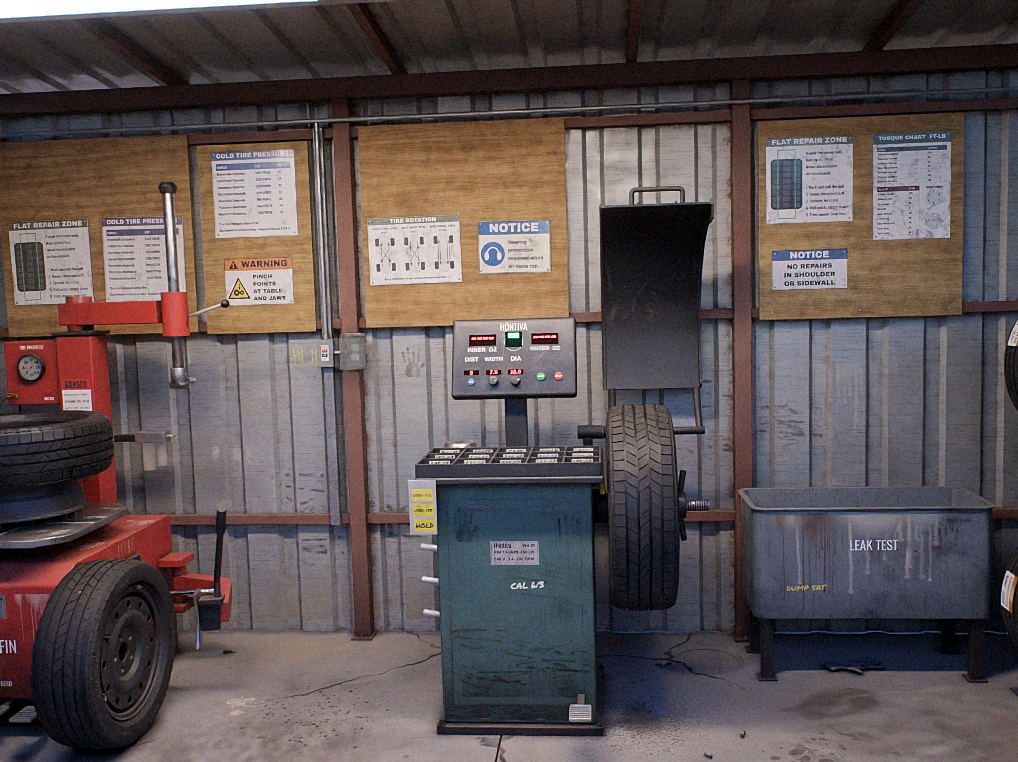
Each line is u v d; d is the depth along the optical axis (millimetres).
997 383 3905
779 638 3994
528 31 3679
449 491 3148
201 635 3501
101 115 4107
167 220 3652
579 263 3987
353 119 3922
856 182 3810
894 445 3942
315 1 2676
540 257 3935
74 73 3988
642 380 3869
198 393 4181
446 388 4091
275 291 4054
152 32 3586
